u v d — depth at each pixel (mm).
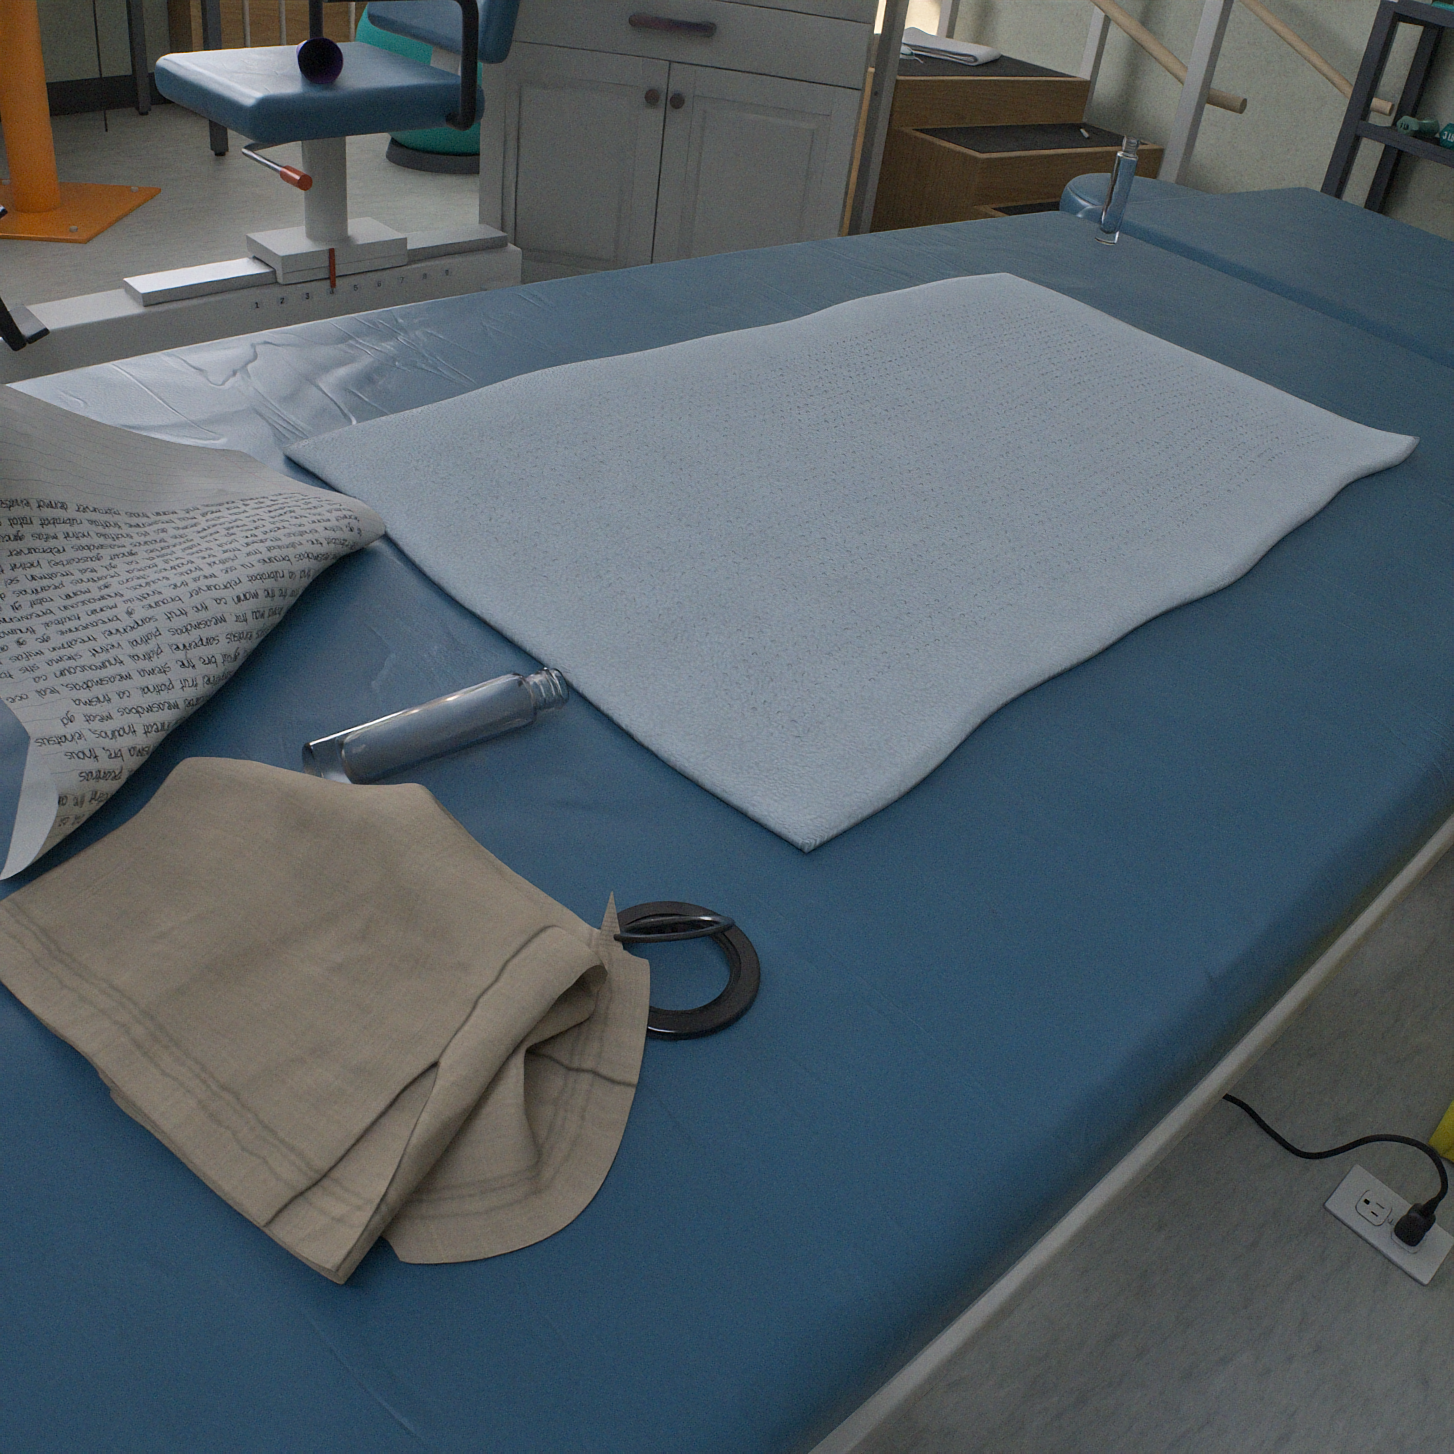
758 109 2438
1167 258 1234
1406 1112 1190
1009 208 2910
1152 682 593
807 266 1040
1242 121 3218
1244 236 1373
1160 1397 936
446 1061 345
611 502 659
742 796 483
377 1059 357
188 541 535
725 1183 356
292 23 3938
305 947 390
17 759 456
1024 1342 965
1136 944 452
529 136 2517
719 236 2596
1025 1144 379
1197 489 771
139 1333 297
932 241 1155
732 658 558
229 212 2951
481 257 2470
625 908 437
